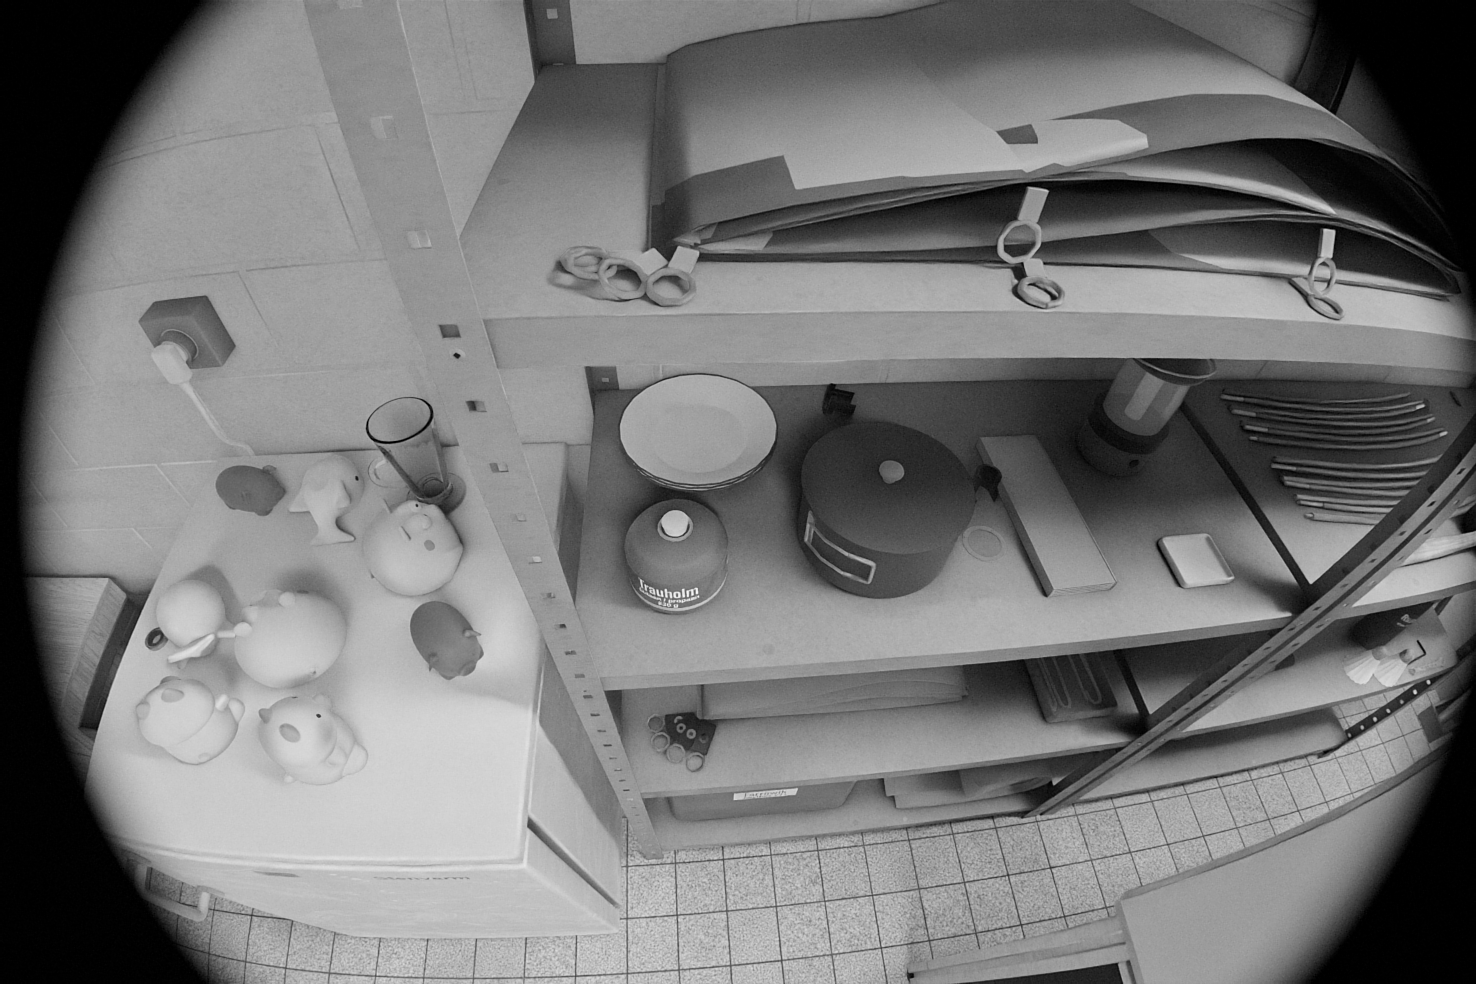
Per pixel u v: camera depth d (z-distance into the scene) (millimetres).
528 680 716
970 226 370
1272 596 728
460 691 702
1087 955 602
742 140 397
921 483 685
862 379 953
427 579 738
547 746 751
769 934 1255
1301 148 468
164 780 601
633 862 1333
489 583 795
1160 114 345
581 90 537
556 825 765
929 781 1355
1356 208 379
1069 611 706
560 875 761
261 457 911
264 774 622
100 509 990
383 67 217
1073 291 356
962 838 1393
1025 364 961
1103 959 574
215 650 708
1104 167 340
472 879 654
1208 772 1400
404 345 827
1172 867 1349
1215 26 601
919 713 1052
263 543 812
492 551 827
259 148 610
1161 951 470
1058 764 1411
